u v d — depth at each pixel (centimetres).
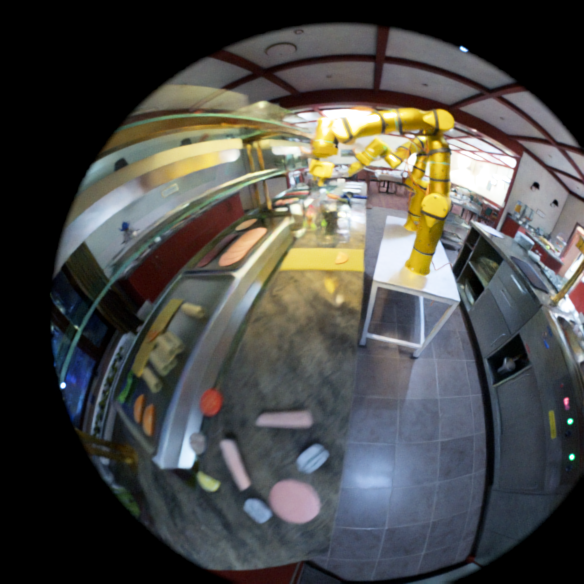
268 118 177.5
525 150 100.8
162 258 118.2
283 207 86.3
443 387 111.1
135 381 20.3
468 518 36.3
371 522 50.9
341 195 118.1
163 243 114.2
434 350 132.1
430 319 153.2
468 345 133.5
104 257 55.2
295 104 154.1
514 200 216.2
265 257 55.3
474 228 130.6
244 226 68.7
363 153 72.7
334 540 41.0
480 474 60.0
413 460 79.0
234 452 19.4
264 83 74.4
